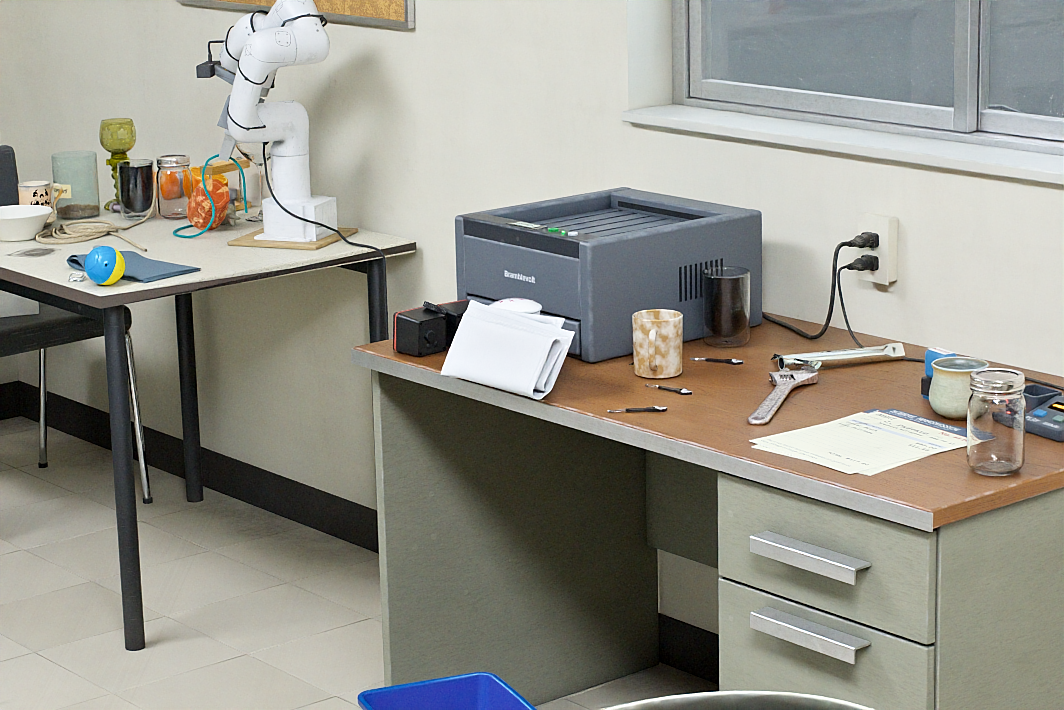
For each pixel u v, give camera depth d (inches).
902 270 162.14
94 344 248.94
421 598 171.15
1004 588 132.52
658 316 156.63
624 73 180.03
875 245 161.56
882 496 129.47
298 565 212.74
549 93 187.00
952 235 158.27
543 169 189.09
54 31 244.42
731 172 173.09
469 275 167.06
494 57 191.40
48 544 220.22
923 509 127.30
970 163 155.04
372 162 206.34
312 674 187.34
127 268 192.06
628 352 160.58
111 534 222.60
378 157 205.56
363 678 186.25
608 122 182.32
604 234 165.51
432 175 200.18
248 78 194.60
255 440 228.19
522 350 151.17
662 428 143.37
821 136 165.74
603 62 181.61
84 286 187.27
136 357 242.77
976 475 132.66
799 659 137.09
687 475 179.49
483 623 175.24
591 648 182.54
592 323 158.15
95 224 212.42
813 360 155.50
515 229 162.49
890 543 130.12
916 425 142.34
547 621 179.22
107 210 218.94
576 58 183.89
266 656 191.37
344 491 218.08
